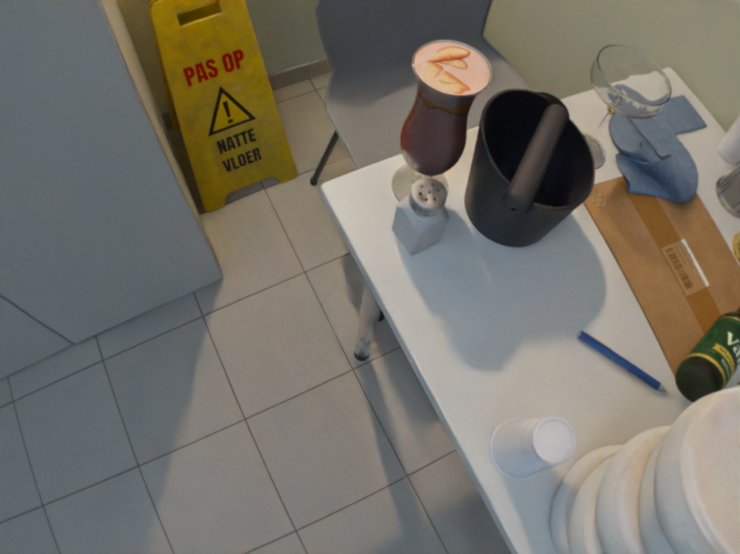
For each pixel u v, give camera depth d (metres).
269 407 1.243
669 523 0.287
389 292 0.588
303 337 1.316
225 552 1.101
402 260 0.605
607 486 0.391
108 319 1.234
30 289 0.955
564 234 0.633
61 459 1.149
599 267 0.618
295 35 1.466
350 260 1.406
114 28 0.638
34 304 1.007
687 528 0.273
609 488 0.387
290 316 1.336
